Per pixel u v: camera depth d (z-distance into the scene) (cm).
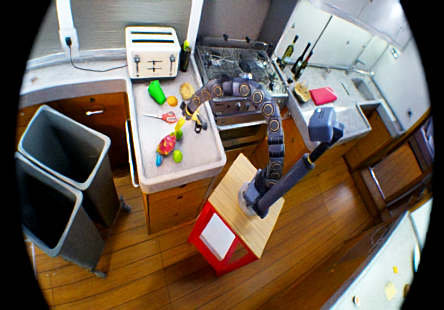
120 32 111.7
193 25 128.4
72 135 108.4
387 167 326.8
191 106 82.3
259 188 98.2
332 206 260.8
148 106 115.2
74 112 116.7
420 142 386.1
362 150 280.4
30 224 100.6
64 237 76.2
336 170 296.4
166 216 143.8
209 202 108.9
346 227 253.7
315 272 190.8
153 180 94.4
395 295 118.7
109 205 131.6
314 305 117.4
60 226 136.3
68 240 83.1
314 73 208.0
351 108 206.6
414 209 159.7
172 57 115.1
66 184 85.3
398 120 249.2
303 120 159.4
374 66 271.7
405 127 242.3
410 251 145.3
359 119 203.2
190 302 157.9
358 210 276.7
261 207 91.7
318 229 235.8
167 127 113.6
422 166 386.5
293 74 189.9
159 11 113.1
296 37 161.0
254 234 108.7
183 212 153.5
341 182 288.9
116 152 164.5
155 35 112.2
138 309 142.7
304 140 161.2
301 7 150.9
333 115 54.2
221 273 159.8
